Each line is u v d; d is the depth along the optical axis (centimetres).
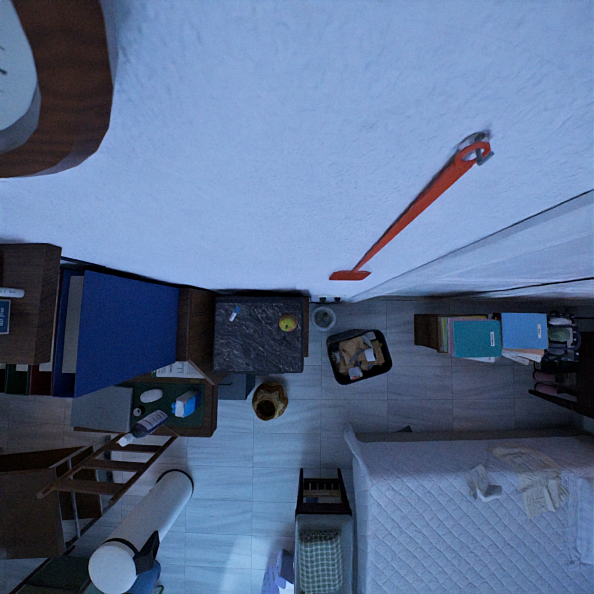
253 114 10.5
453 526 109.9
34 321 28.6
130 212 20.9
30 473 121.4
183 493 150.5
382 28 7.0
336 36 7.3
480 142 11.0
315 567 110.0
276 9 6.6
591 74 7.8
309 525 118.2
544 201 17.6
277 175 15.3
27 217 21.4
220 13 6.6
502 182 15.4
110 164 13.9
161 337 63.4
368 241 29.0
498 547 108.7
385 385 168.3
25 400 168.0
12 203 18.5
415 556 108.7
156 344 61.3
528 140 11.4
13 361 28.1
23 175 9.3
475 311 172.9
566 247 46.4
